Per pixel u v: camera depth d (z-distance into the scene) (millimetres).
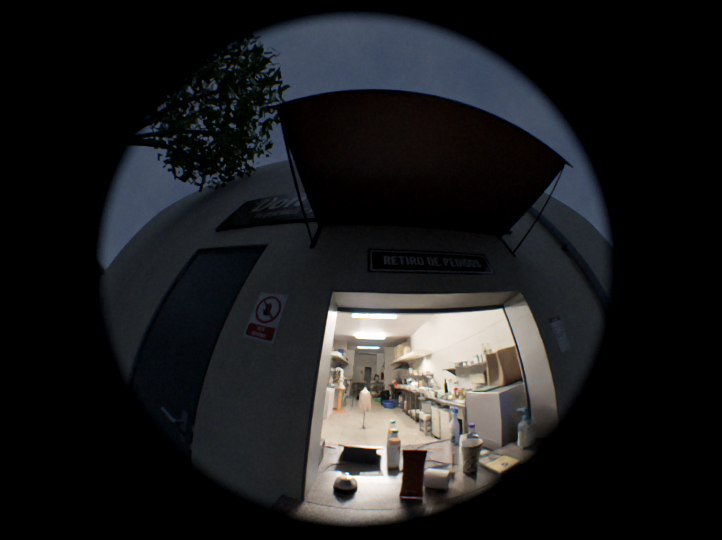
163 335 417
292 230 895
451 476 163
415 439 1663
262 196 1461
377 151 473
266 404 310
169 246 1031
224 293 617
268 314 519
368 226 873
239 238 900
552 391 181
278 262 709
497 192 517
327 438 1746
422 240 771
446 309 667
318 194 682
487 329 1800
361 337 6094
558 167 243
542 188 382
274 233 891
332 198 704
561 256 640
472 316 2234
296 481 151
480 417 446
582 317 289
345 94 277
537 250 697
